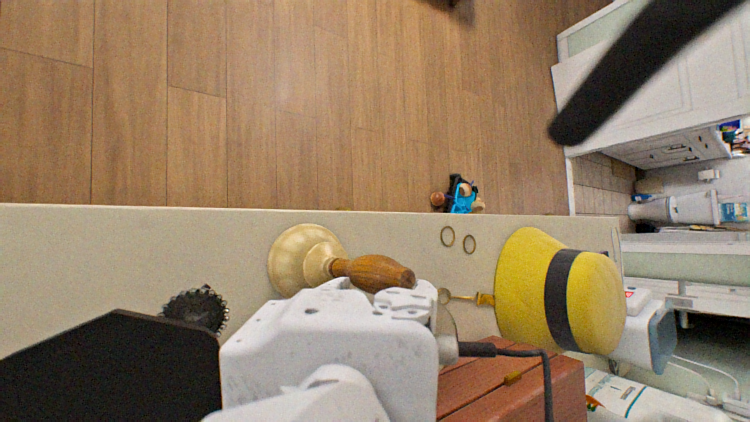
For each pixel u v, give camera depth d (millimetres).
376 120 1402
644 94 2151
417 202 1529
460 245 412
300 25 1198
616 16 2381
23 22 741
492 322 445
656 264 2174
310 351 75
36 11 756
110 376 99
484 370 312
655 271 2179
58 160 761
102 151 813
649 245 2199
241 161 1028
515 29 2297
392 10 1514
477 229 439
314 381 71
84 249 187
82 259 186
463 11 1892
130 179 845
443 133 1692
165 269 211
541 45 2562
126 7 866
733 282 1859
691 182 3670
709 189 3539
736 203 3283
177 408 110
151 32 898
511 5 2284
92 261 189
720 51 1819
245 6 1071
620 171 3653
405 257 349
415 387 76
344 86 1306
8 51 723
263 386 77
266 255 254
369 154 1364
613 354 639
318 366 76
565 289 406
